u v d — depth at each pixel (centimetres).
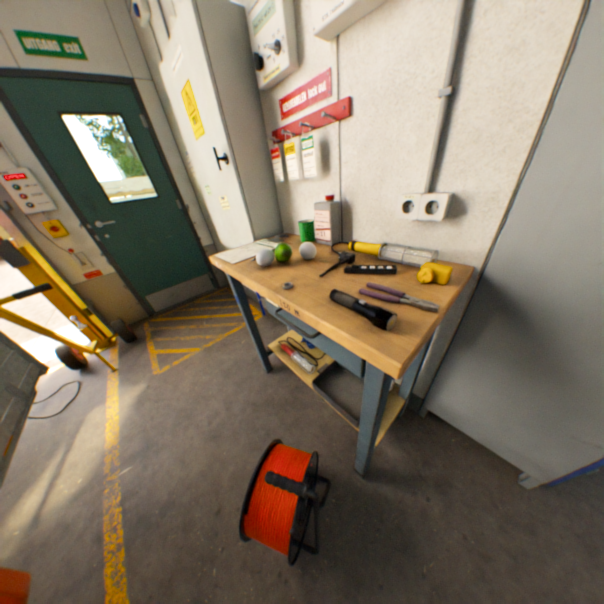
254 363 146.1
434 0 37.1
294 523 53.6
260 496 59.8
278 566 64.9
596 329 42.0
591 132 31.7
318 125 68.2
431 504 74.2
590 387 47.0
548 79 32.3
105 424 115.2
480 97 39.4
